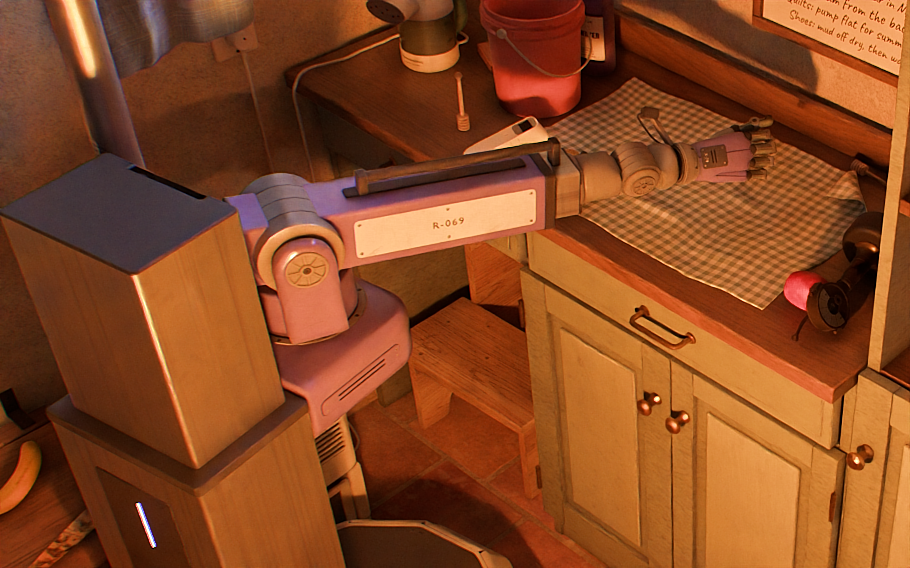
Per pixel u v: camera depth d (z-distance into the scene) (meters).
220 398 1.679
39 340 2.369
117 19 1.972
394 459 2.969
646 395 2.318
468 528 2.832
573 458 2.596
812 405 2.041
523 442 2.798
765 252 2.173
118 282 1.519
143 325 1.546
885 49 2.269
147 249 1.527
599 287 2.252
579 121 2.437
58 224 1.551
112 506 1.815
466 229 1.933
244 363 1.696
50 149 2.235
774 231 2.219
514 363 2.863
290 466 1.806
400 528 2.496
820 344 2.009
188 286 1.571
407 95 2.472
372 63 2.552
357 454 2.974
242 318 1.666
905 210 1.791
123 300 1.536
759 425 2.152
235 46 2.403
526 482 2.876
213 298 1.612
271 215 1.787
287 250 1.760
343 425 2.611
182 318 1.579
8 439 2.338
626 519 2.579
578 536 2.797
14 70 2.132
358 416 3.064
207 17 2.089
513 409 2.757
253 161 2.562
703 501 2.385
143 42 2.017
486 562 2.450
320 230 1.790
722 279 2.111
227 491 1.714
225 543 1.744
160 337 1.559
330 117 2.551
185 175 2.458
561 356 2.454
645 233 2.192
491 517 2.859
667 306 2.092
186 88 2.384
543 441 2.630
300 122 2.526
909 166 1.768
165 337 1.566
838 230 2.228
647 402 2.274
